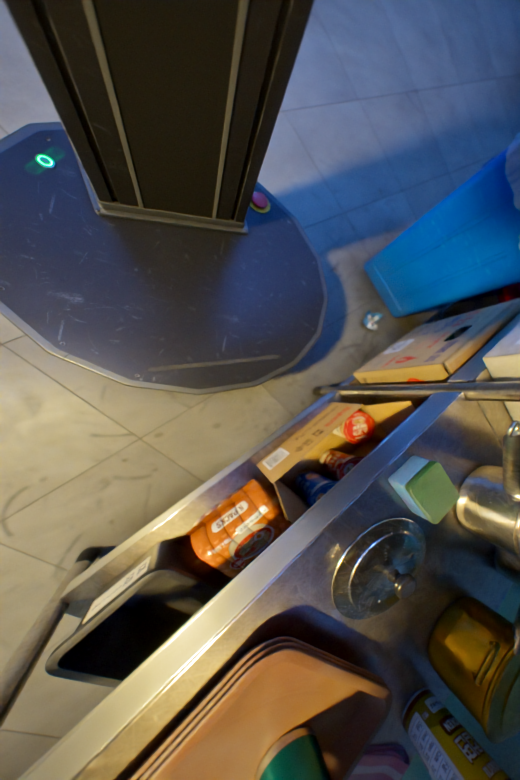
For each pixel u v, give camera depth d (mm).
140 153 258
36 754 532
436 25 930
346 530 267
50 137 301
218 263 398
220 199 338
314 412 611
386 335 919
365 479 290
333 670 228
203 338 396
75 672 329
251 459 544
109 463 557
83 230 320
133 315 351
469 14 1011
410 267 728
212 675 209
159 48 182
